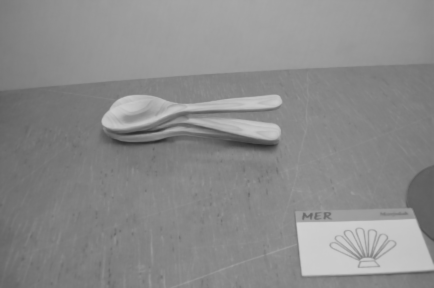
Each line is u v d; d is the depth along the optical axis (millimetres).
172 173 692
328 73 986
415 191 634
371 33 1201
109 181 678
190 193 651
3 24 1094
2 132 809
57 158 733
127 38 1148
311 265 526
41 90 955
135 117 760
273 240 568
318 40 1198
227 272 525
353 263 524
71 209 624
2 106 898
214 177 682
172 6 1121
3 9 1076
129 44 1156
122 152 744
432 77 965
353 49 1218
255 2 1136
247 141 748
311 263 528
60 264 536
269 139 712
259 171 692
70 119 842
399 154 718
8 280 512
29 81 1173
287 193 646
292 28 1176
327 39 1199
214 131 753
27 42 1124
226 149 744
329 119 818
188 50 1179
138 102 766
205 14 1139
